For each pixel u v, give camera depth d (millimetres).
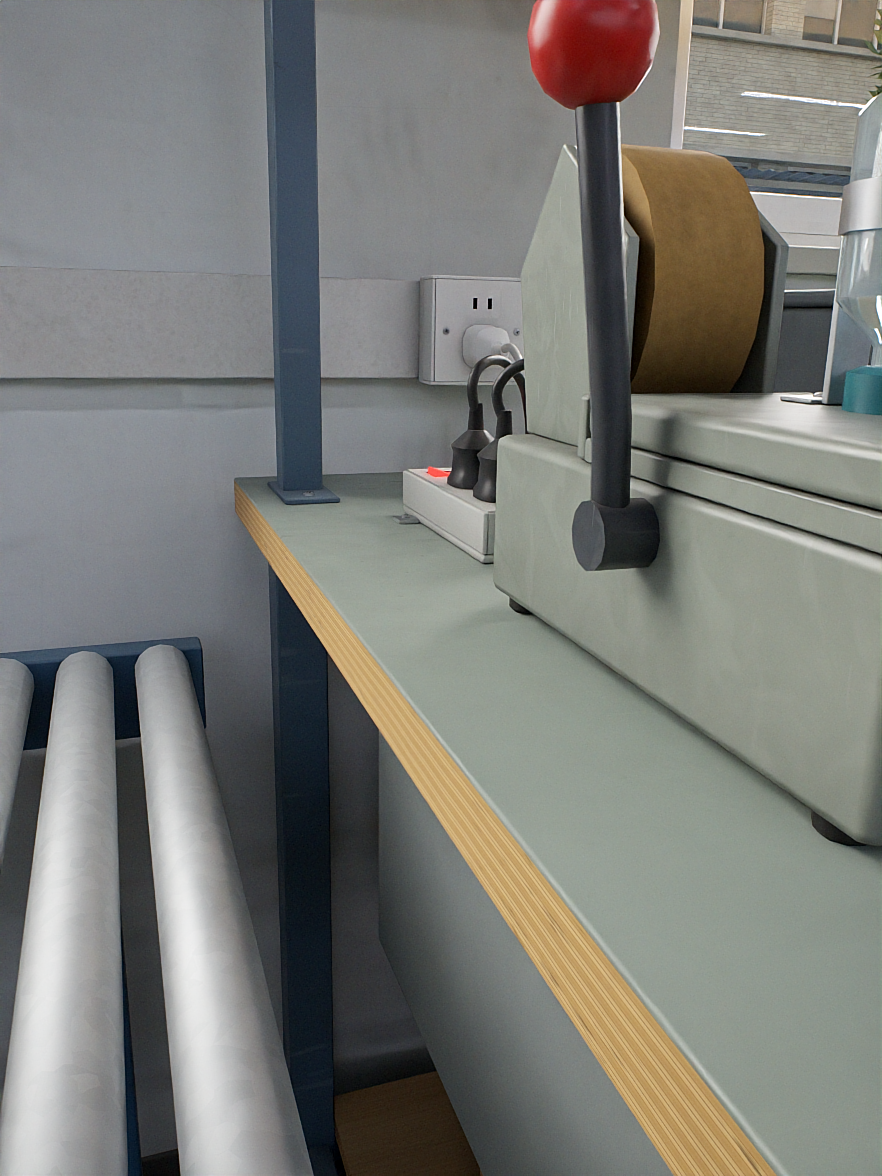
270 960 946
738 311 370
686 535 297
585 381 386
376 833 948
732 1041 181
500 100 804
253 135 749
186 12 712
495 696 344
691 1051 179
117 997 352
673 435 300
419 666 372
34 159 705
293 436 705
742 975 199
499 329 765
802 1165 154
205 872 411
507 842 257
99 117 711
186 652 707
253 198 761
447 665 373
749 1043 180
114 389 763
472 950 544
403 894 680
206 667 847
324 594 469
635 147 383
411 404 847
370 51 761
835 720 240
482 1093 544
